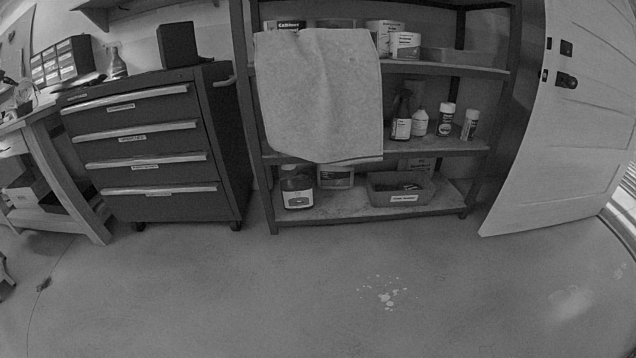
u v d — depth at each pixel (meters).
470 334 0.677
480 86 1.254
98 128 0.808
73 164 1.381
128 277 0.938
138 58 1.038
